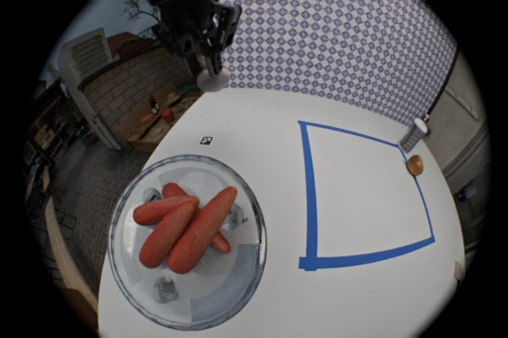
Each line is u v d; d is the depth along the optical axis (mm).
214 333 99
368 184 267
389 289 111
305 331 100
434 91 236
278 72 497
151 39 1015
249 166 302
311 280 161
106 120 869
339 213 231
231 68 506
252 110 449
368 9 157
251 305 139
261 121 407
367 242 187
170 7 60
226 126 393
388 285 117
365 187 263
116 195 947
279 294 150
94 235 629
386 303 92
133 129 1214
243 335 101
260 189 268
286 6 257
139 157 1269
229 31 95
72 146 1704
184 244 128
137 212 154
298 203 248
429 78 213
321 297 139
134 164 1204
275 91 560
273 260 187
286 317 123
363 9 168
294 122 407
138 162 1221
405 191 244
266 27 342
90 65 461
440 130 529
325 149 336
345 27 264
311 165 303
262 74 516
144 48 1001
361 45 297
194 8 66
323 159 315
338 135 375
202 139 359
